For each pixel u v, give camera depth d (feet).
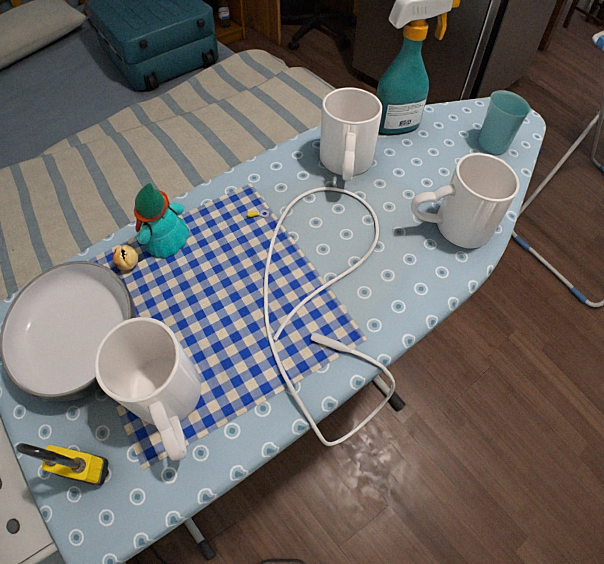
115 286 1.613
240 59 4.640
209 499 1.309
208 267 1.745
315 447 4.097
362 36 6.418
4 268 3.033
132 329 1.297
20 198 3.417
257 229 1.849
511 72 6.153
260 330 1.604
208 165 3.599
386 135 2.190
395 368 4.535
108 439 1.376
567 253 5.372
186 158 3.644
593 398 4.329
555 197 5.903
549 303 4.968
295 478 3.937
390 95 1.974
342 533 3.674
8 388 1.449
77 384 1.441
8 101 4.757
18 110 4.627
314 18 7.779
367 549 3.596
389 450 4.085
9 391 1.443
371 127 1.799
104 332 1.554
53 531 1.202
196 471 1.336
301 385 1.499
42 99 4.740
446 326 4.799
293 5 8.101
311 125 3.887
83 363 1.489
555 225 5.620
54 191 3.454
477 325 4.808
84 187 3.473
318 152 2.109
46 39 5.228
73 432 1.381
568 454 4.015
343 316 1.640
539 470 3.943
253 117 3.943
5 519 1.258
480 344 4.684
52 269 1.564
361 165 1.980
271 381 1.502
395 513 3.768
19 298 1.508
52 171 3.582
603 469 3.909
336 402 1.486
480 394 4.382
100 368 1.201
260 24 7.893
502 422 4.219
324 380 1.510
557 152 6.443
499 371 4.516
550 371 4.509
